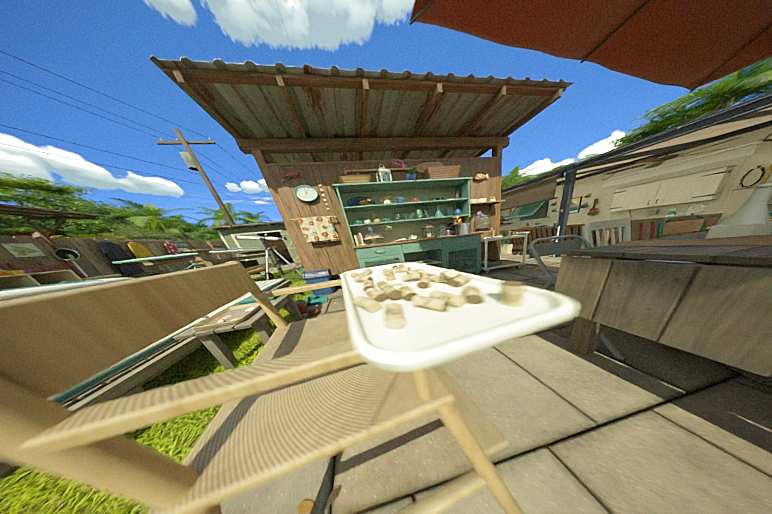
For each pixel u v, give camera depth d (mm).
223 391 129
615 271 506
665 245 523
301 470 445
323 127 1712
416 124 1799
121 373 621
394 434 505
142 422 117
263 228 5702
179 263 4028
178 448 530
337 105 1474
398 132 1894
